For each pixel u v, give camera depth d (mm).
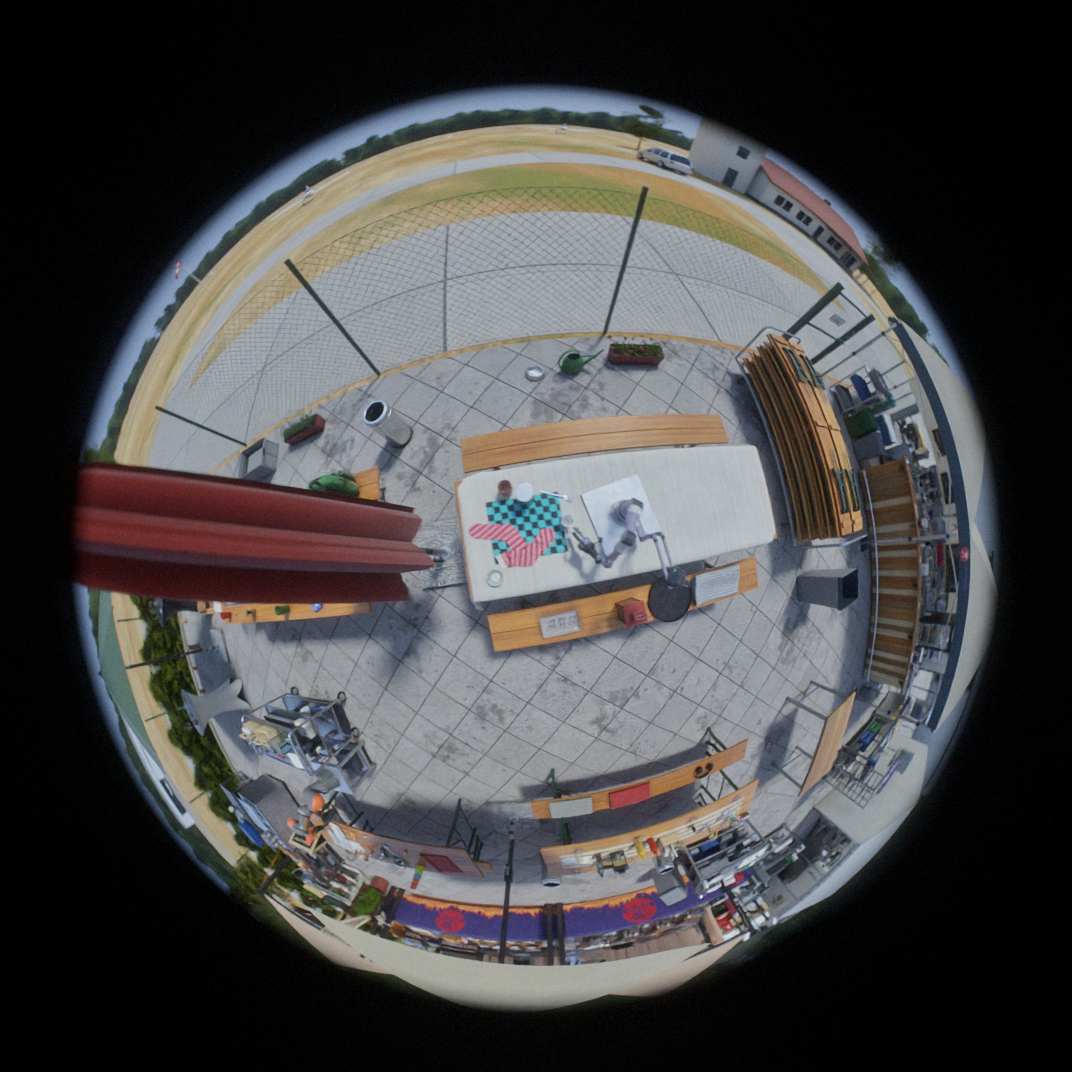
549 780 2208
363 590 935
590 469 1543
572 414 2352
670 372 2376
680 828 1424
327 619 2280
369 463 2342
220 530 314
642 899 1780
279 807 1688
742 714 2221
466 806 2189
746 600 2277
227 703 1828
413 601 2288
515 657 2267
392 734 2230
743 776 2172
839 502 1495
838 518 1507
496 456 1854
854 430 2211
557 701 2249
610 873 2101
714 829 1412
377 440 2351
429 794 2195
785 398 1785
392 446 2330
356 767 1963
